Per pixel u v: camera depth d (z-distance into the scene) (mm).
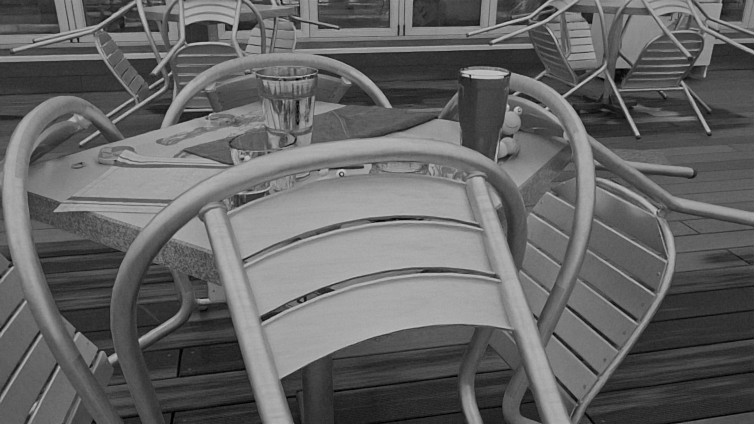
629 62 4642
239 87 1389
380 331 594
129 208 836
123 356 746
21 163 777
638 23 5155
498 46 5480
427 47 5358
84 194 882
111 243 823
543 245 1388
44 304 741
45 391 1112
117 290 681
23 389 1068
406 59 5367
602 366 1144
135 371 769
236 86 1379
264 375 552
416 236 664
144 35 5331
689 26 4022
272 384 549
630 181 1061
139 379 782
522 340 627
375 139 675
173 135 1157
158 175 957
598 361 1155
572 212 1344
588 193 905
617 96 3960
